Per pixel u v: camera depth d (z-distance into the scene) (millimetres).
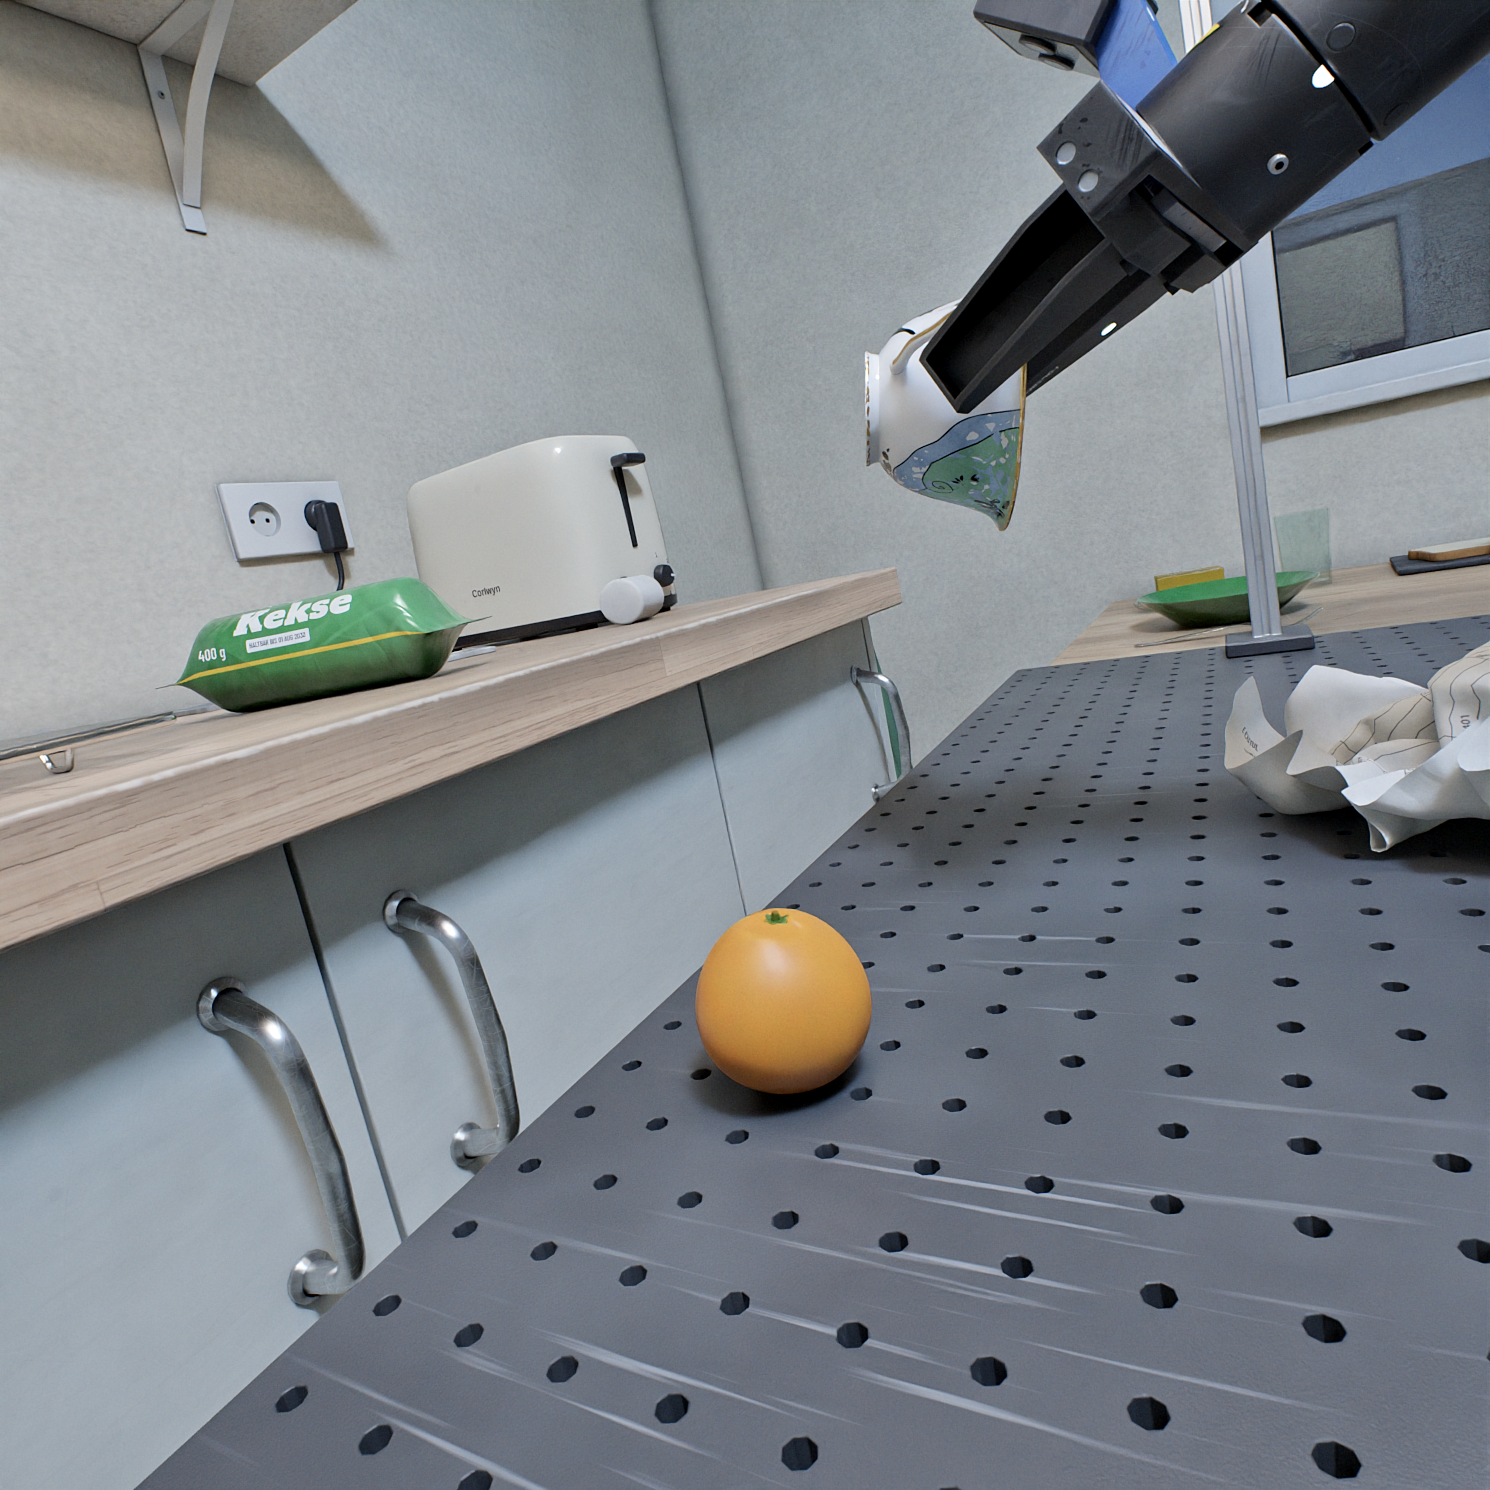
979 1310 171
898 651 1904
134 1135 328
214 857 323
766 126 1780
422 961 445
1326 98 240
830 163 1737
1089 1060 241
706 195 1875
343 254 1146
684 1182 225
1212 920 304
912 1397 156
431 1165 438
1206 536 1573
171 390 945
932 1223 195
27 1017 304
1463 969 246
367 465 1150
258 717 529
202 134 952
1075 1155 207
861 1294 180
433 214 1283
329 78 1150
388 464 1178
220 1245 350
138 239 929
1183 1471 135
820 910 383
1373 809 316
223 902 365
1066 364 344
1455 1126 191
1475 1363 141
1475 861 306
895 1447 148
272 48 991
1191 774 459
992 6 286
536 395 1437
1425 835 334
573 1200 227
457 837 472
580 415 1528
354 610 561
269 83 1076
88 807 290
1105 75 279
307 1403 180
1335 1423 137
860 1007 243
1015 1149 213
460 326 1309
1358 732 380
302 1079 340
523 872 510
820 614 779
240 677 582
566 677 494
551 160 1522
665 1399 166
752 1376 166
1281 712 539
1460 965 248
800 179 1772
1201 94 254
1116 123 228
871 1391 158
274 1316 365
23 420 826
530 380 1428
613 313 1635
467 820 478
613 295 1640
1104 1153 205
